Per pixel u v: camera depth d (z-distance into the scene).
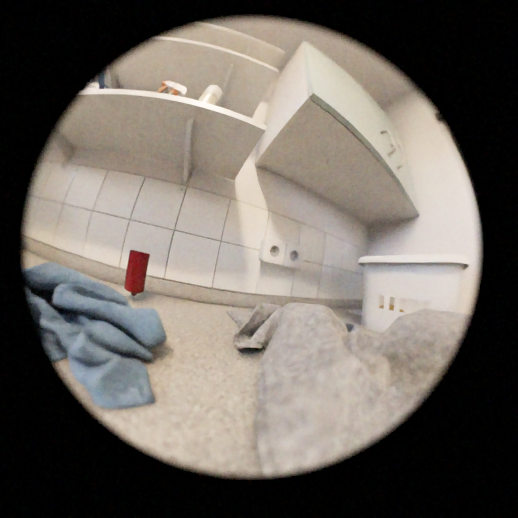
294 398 0.076
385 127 0.442
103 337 0.088
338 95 0.272
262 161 0.513
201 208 0.457
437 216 0.414
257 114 0.574
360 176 0.443
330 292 0.642
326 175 0.504
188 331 0.228
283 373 0.124
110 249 0.343
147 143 0.318
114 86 0.283
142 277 0.278
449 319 0.114
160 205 0.410
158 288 0.388
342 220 0.718
